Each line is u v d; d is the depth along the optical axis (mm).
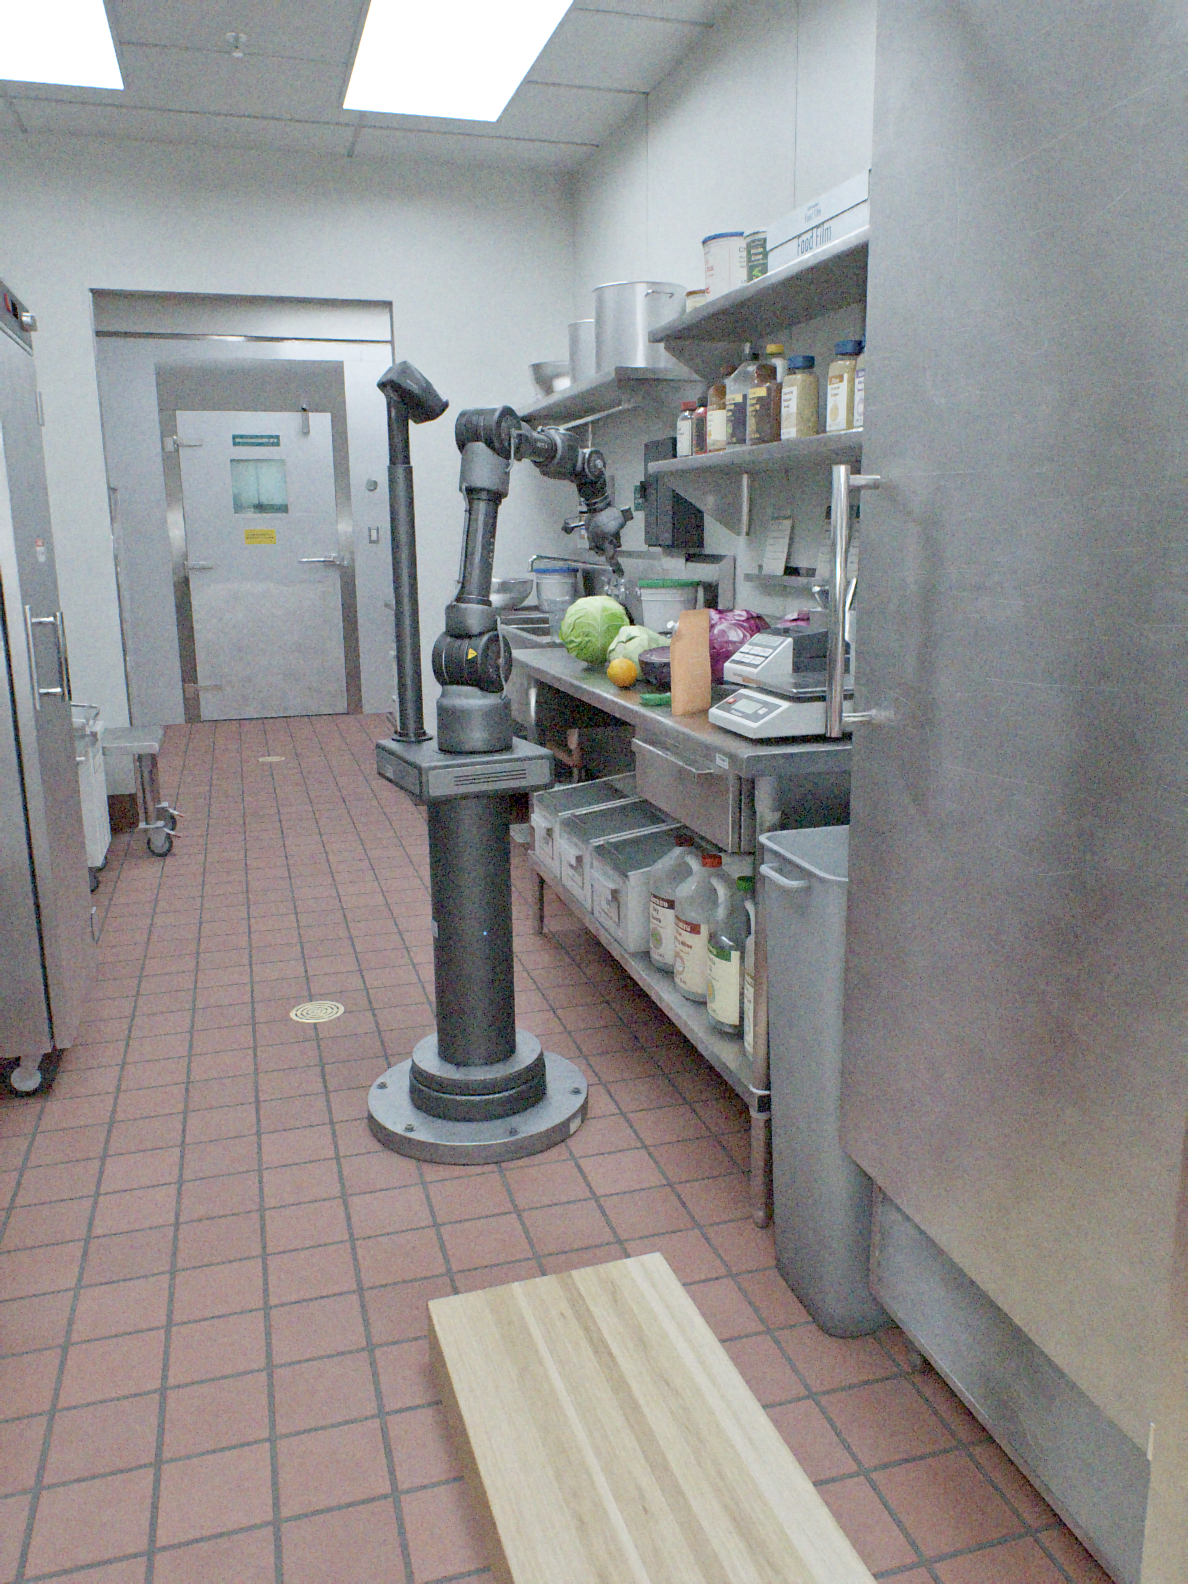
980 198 1268
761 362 3531
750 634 2607
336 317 7780
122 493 7657
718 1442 1537
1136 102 1048
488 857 2451
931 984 1473
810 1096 1847
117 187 4719
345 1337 1903
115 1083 2791
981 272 1276
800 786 2090
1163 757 1073
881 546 1512
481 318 5214
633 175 4468
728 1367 1674
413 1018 3142
